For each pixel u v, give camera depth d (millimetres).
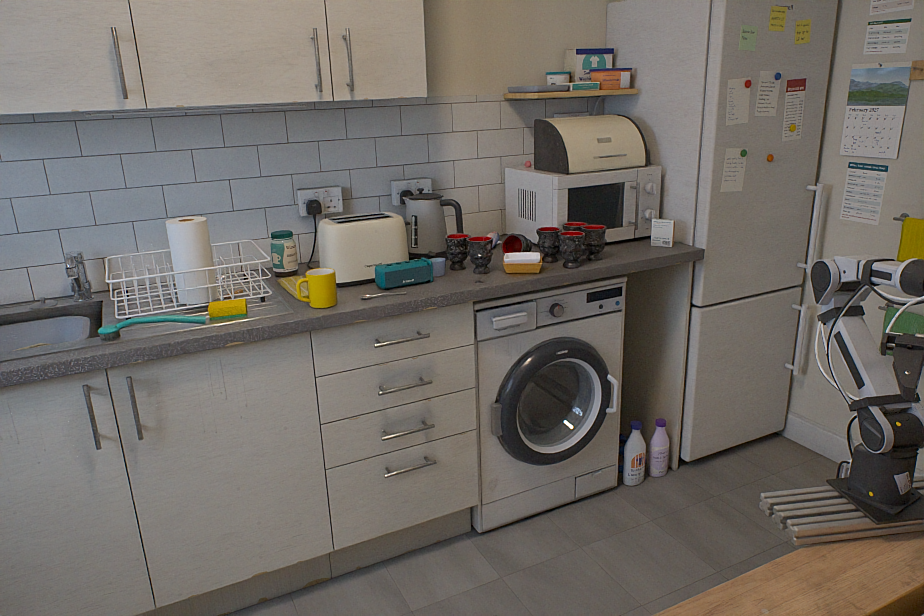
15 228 1974
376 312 1882
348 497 2034
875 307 2482
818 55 2407
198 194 2170
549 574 2152
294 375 1855
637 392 2824
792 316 2724
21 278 2014
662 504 2487
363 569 2204
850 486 1181
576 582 2113
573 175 2324
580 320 2282
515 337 2178
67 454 1648
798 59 2369
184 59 1776
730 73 2249
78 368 1580
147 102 1764
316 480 1970
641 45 2520
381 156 2406
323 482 1982
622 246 2458
